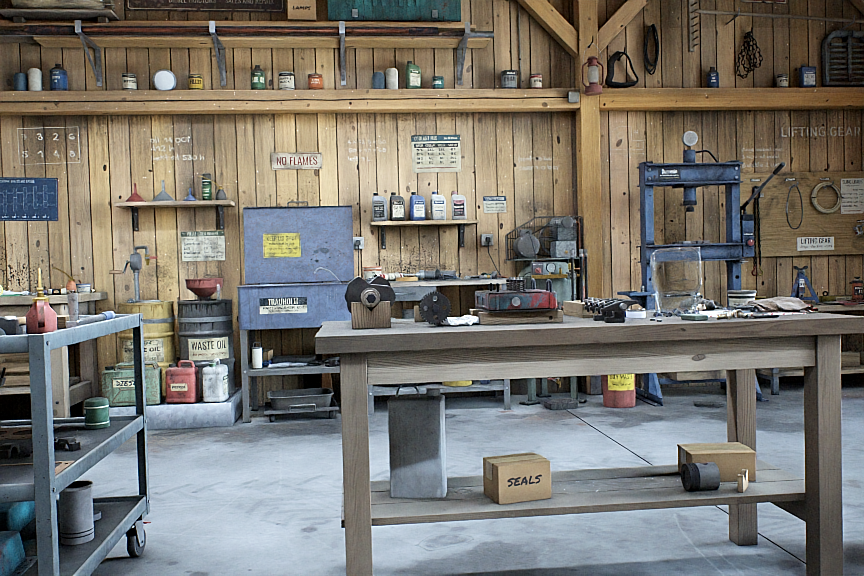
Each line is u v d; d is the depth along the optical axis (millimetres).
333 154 5784
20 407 5607
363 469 2086
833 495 2224
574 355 2146
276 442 4535
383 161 5822
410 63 5728
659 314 2413
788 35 6116
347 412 2077
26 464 2139
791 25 6116
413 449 2341
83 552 2261
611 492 2348
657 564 2554
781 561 2551
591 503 2246
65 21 5417
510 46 5910
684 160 5607
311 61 5748
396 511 2222
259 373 5153
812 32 6135
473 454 4116
